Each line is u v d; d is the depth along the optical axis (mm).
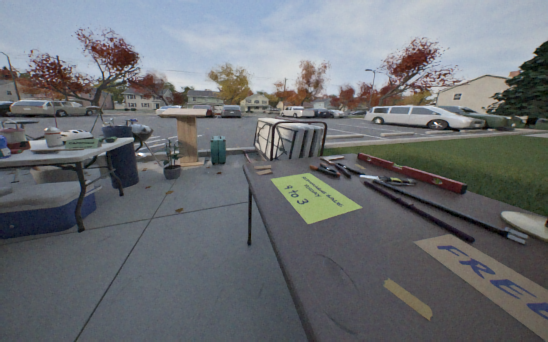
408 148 3454
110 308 612
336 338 201
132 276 730
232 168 2094
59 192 995
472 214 455
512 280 275
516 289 261
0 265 767
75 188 1048
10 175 1749
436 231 386
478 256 320
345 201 506
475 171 2186
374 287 260
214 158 2157
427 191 584
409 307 234
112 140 1180
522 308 235
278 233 370
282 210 455
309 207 471
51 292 661
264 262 810
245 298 654
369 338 201
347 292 252
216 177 1808
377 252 325
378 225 403
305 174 716
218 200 1352
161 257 825
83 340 527
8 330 547
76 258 810
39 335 536
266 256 843
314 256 313
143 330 554
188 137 2155
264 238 962
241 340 534
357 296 247
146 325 566
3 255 818
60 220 968
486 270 291
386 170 788
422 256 318
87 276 726
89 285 689
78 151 936
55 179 1326
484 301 244
